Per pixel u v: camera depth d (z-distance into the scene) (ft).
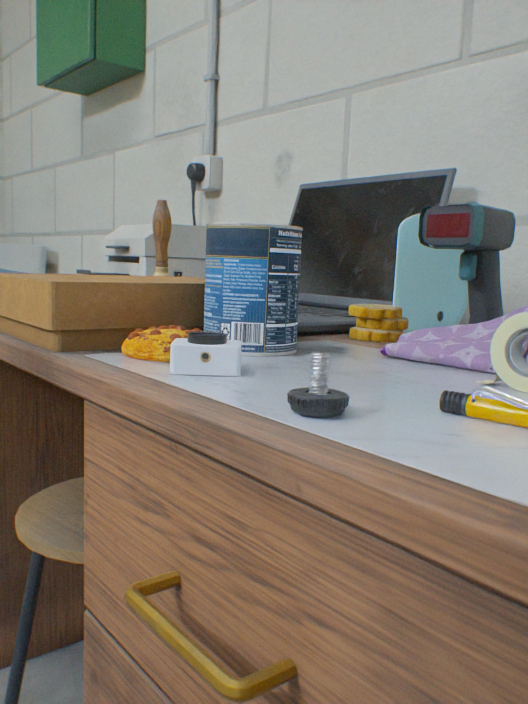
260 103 4.115
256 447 1.012
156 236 2.766
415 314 2.568
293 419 1.088
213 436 1.107
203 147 4.664
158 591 1.276
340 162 3.593
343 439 0.975
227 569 1.167
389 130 3.302
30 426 4.077
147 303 1.875
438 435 1.021
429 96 3.098
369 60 3.382
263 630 1.090
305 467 0.922
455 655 0.782
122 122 5.629
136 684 1.495
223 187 4.486
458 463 0.877
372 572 0.884
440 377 1.574
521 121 2.739
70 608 4.428
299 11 3.782
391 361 1.810
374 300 2.979
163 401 1.246
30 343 1.907
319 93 3.688
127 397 1.360
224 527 1.167
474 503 0.740
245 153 4.268
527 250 2.753
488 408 1.118
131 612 1.495
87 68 5.237
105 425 1.550
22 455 4.070
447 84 3.016
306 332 2.400
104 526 1.588
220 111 4.462
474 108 2.911
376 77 3.351
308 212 3.505
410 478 0.819
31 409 4.067
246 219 4.299
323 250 3.333
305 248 3.445
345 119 3.548
